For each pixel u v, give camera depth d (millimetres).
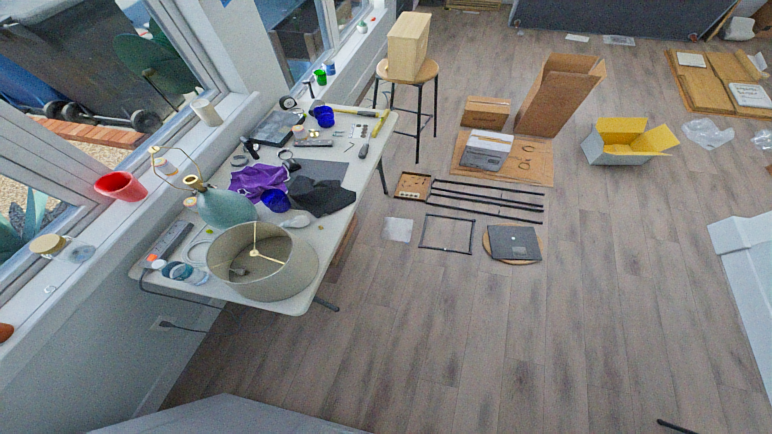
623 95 2650
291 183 1196
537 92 1999
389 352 1474
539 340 1495
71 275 854
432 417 1319
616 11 3043
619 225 1875
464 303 1608
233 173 1214
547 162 2185
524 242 1773
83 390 995
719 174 2104
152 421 843
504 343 1490
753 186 2038
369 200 2019
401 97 2683
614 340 1490
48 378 879
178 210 1155
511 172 2121
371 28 2511
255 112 1400
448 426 1300
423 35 1497
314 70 2032
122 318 1057
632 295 1619
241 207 966
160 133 1107
